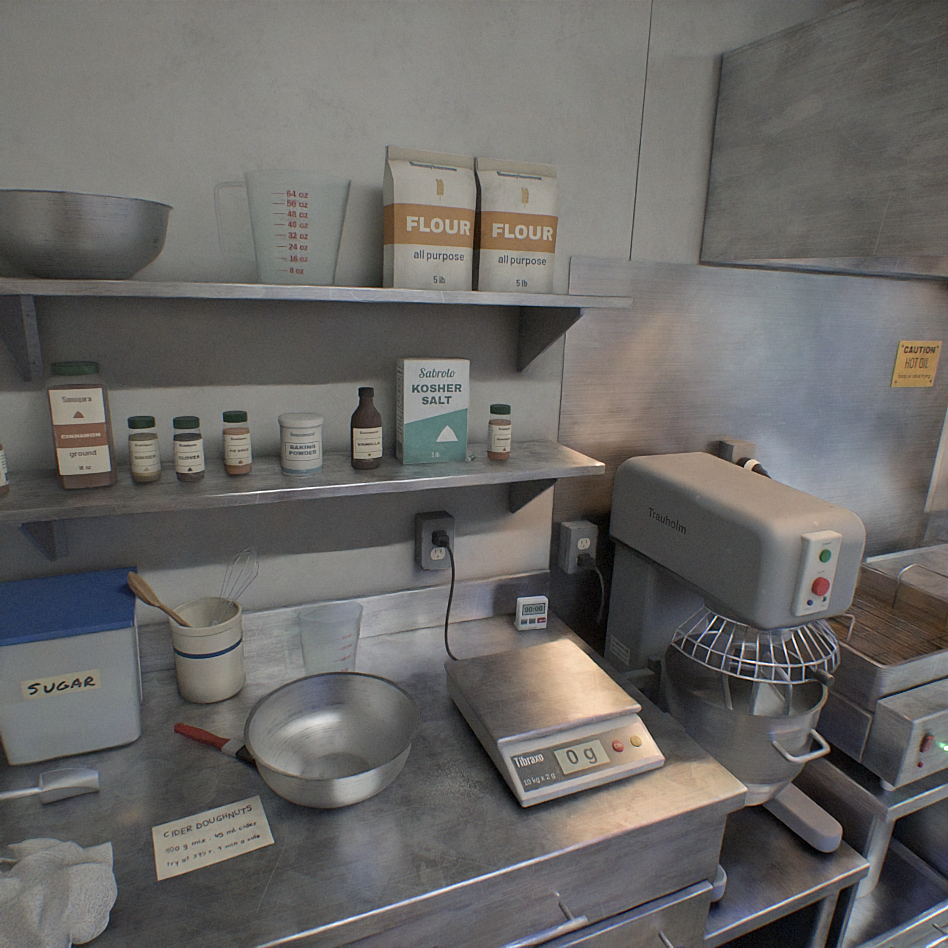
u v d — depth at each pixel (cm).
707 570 128.5
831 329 181.2
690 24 141.7
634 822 98.6
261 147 116.7
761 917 126.3
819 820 141.7
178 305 118.3
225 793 101.3
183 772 105.2
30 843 83.3
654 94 142.9
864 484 204.1
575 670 125.2
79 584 115.8
